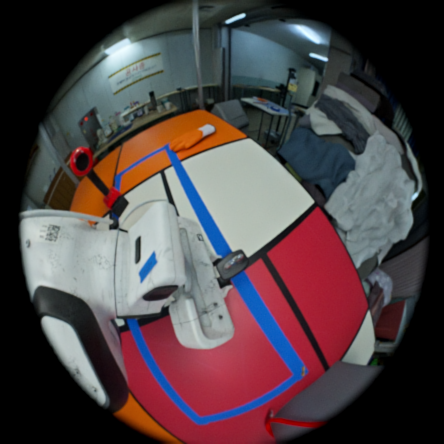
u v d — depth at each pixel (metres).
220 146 0.481
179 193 0.366
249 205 0.347
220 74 1.895
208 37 1.002
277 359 0.171
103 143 0.832
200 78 0.531
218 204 0.348
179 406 0.089
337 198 0.579
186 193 0.366
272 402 0.098
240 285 0.256
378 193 0.327
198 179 0.391
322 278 0.251
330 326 0.186
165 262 0.063
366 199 0.394
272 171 0.415
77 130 0.963
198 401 0.109
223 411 0.092
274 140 1.879
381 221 0.314
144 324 0.202
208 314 0.130
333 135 0.567
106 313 0.050
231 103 0.876
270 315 0.224
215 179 0.391
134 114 1.005
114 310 0.056
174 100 2.368
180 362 0.169
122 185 0.398
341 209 0.566
